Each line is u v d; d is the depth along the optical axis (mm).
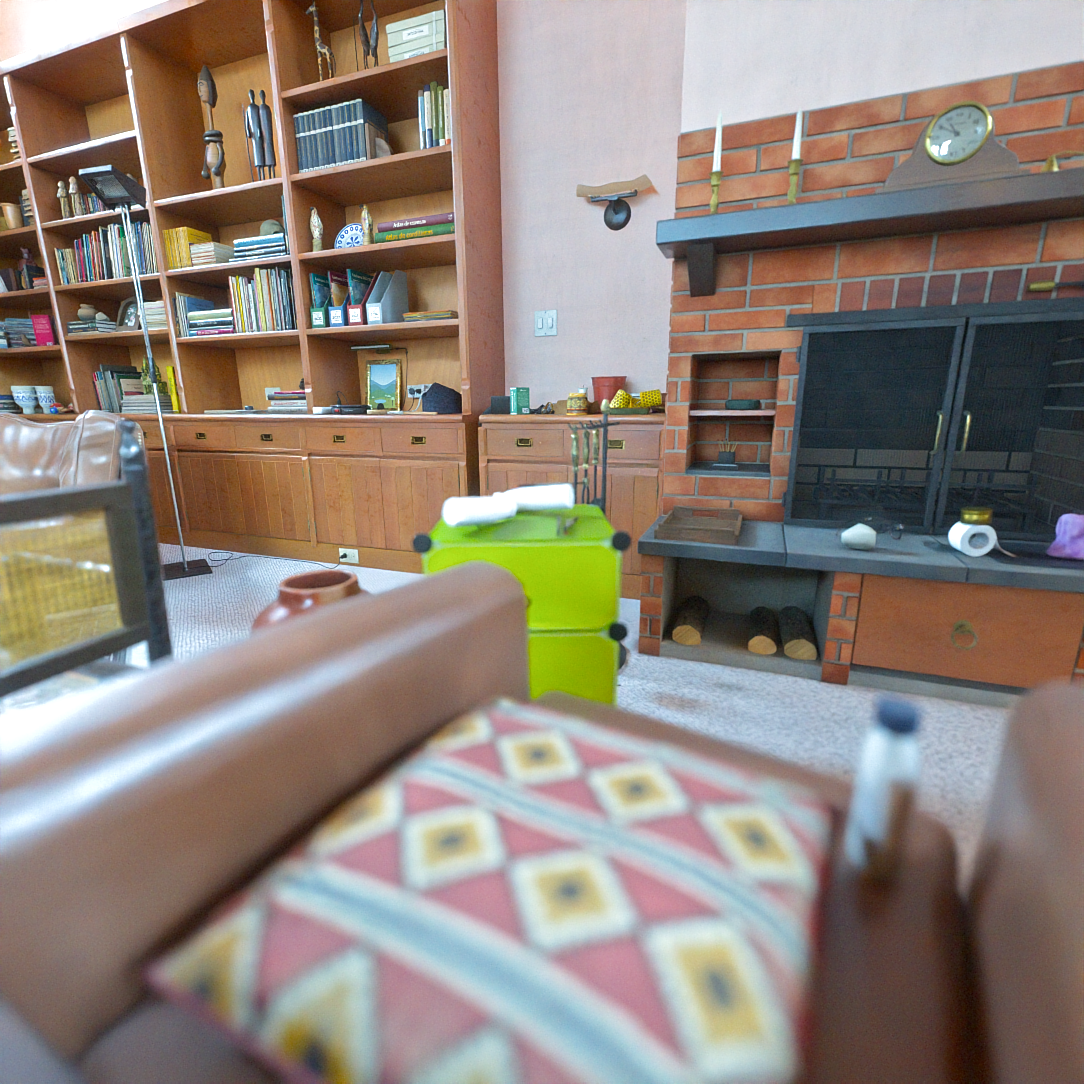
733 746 656
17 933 352
